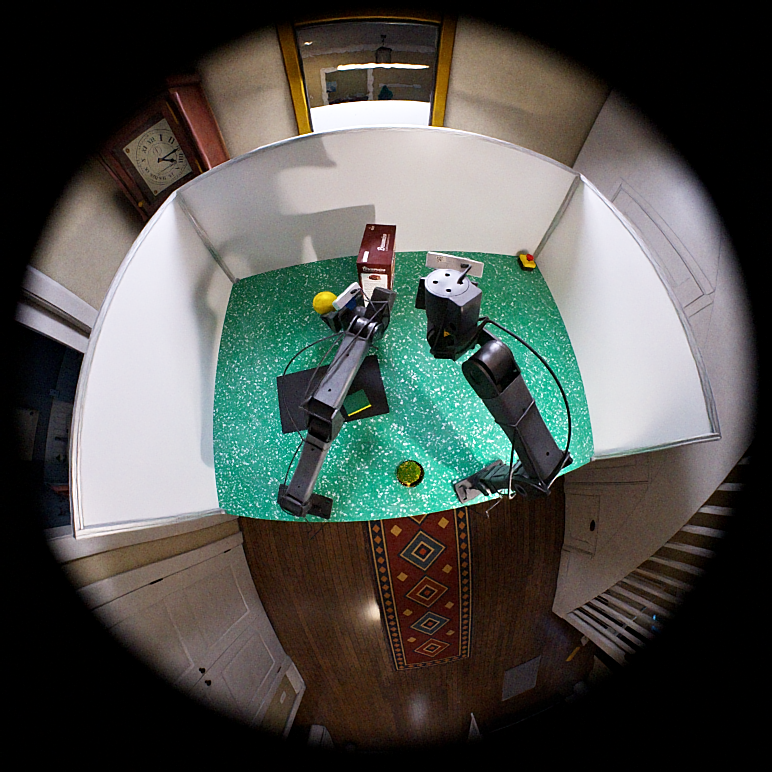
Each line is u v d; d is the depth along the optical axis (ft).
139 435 1.273
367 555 4.663
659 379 1.254
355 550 4.702
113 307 0.942
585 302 2.428
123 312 1.086
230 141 1.796
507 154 1.575
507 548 4.577
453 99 1.640
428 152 1.727
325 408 1.818
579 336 2.708
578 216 1.936
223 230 2.261
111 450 0.871
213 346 2.768
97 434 0.747
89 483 0.551
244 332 2.977
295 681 2.444
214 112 1.119
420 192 2.313
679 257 1.058
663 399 1.191
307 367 2.817
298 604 4.081
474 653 3.248
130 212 1.510
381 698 2.465
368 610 4.111
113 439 0.922
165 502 1.381
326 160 1.739
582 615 2.284
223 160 1.988
